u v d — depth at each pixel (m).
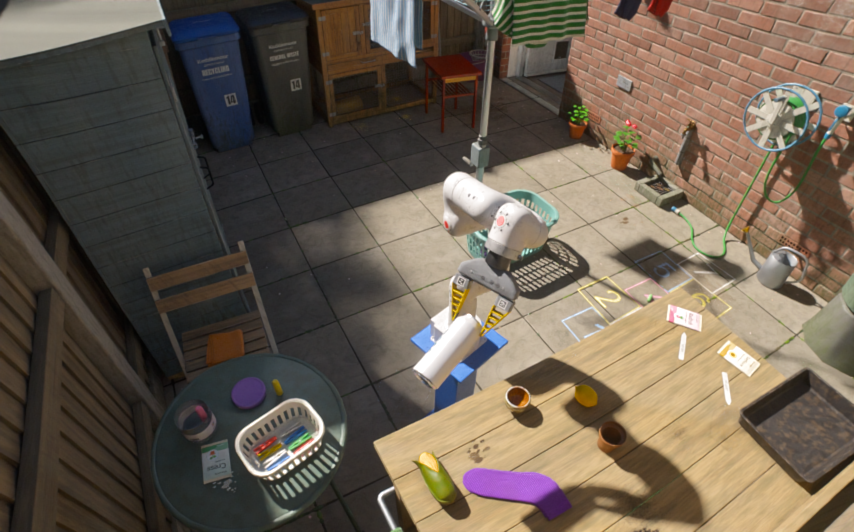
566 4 1.724
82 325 1.432
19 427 0.973
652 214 3.332
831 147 2.446
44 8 1.506
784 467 1.140
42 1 1.579
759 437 1.185
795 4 2.371
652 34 3.192
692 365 1.392
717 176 3.140
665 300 1.586
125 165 1.519
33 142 1.336
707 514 1.075
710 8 2.763
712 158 3.128
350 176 3.610
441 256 2.975
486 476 1.147
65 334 1.386
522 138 4.072
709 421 1.255
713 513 1.076
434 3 3.862
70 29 1.301
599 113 3.935
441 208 3.329
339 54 3.777
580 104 4.099
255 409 1.420
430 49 4.180
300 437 1.355
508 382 1.354
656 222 3.267
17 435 0.970
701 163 3.221
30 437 0.970
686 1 2.880
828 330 2.371
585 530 1.057
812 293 2.783
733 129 2.918
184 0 3.475
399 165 3.725
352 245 3.041
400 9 1.872
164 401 2.177
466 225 1.166
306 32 3.581
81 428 1.271
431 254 2.987
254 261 2.928
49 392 1.076
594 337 1.471
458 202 1.089
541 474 1.154
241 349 1.858
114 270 1.736
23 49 1.202
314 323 2.582
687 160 3.321
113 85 1.350
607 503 1.101
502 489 1.122
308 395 1.461
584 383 1.351
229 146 3.885
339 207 3.326
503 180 3.593
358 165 3.723
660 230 3.201
